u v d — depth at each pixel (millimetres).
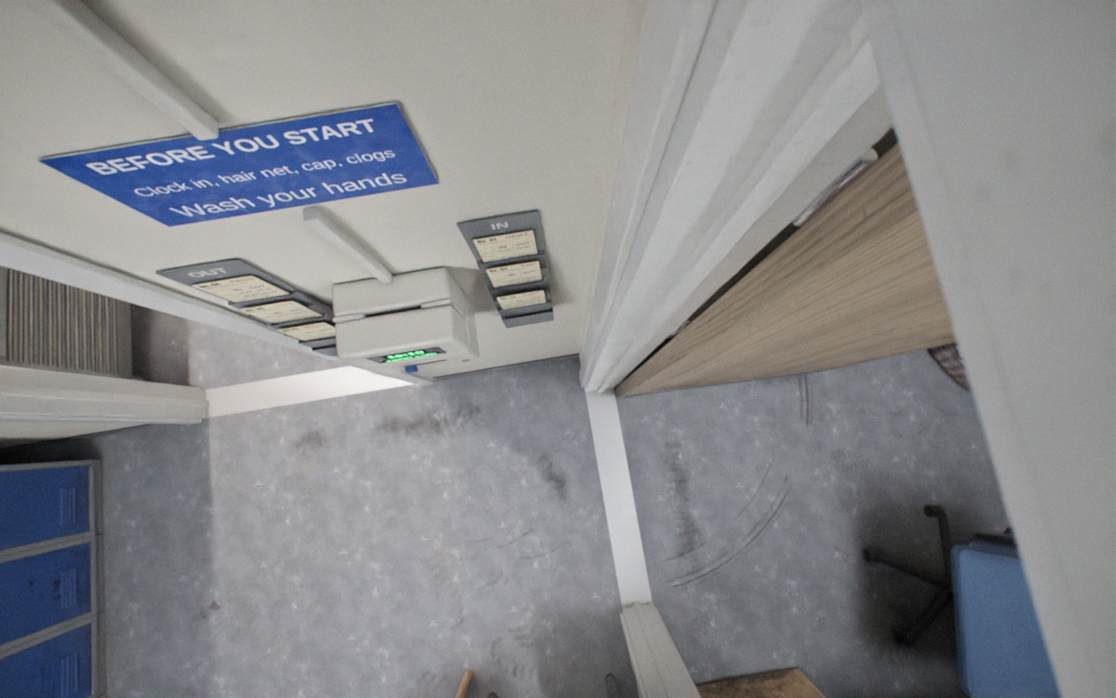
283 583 2029
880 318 718
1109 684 80
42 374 1487
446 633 1990
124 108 385
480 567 2027
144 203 504
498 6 349
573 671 1962
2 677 1635
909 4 97
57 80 350
